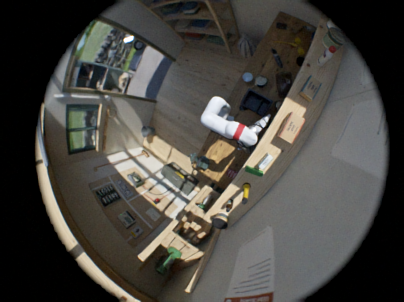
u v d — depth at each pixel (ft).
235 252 1.292
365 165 0.357
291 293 0.256
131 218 3.835
